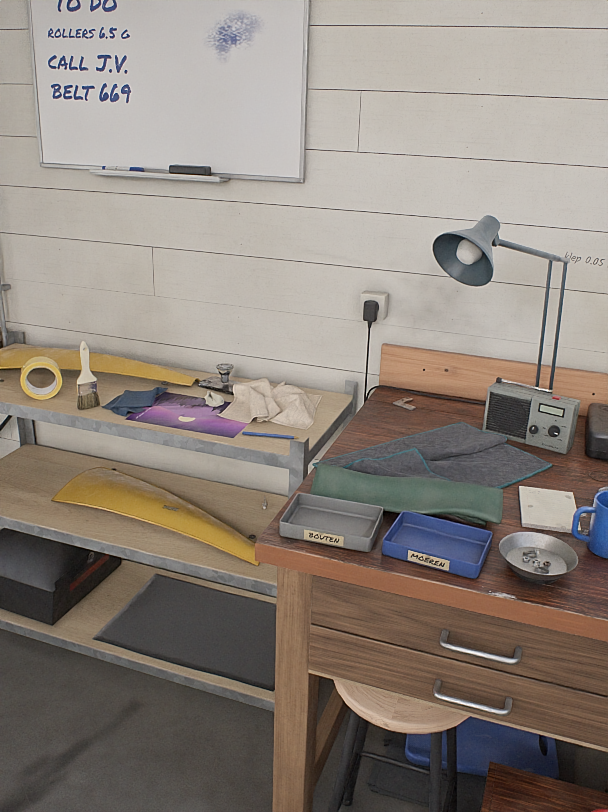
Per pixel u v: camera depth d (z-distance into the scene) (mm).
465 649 1192
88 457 2465
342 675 1347
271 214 1994
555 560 1239
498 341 1906
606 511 1244
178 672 2081
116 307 2263
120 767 1914
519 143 1728
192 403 1977
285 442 1770
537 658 1198
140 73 1969
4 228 2303
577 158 1697
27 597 2234
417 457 1540
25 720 2047
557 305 1826
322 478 1438
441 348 1964
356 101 1819
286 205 1976
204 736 2022
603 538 1261
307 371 2120
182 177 1968
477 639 1224
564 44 1625
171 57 1925
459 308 1911
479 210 1811
